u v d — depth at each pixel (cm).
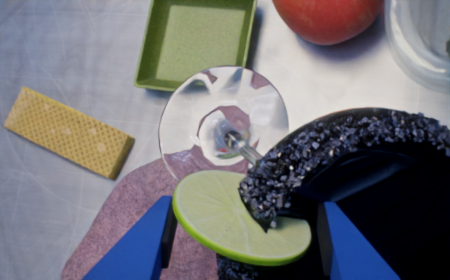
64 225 62.3
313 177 24.9
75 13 66.3
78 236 61.8
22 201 63.8
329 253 22.3
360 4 53.5
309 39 56.4
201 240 22.6
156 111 62.4
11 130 64.0
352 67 59.0
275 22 61.4
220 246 22.4
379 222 26.1
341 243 22.3
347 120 24.8
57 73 65.5
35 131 63.4
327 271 22.5
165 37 63.0
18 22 67.7
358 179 25.4
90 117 62.3
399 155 25.6
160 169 59.8
